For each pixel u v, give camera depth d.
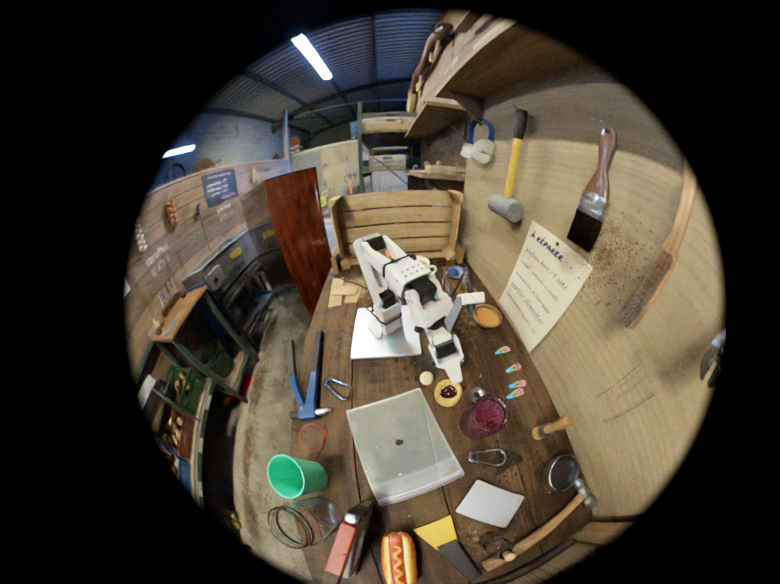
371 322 0.468
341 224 0.653
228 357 0.885
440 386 0.356
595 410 0.203
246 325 1.197
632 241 0.132
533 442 0.262
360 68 1.789
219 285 0.775
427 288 0.246
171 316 0.354
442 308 0.261
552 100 0.132
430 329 0.267
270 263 1.071
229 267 0.926
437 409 0.332
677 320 0.067
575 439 0.231
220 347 0.801
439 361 0.267
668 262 0.066
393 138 1.309
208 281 0.672
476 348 0.448
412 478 0.225
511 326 0.506
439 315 0.259
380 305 0.355
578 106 0.093
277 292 1.477
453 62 0.331
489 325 0.469
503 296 0.530
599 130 0.093
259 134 2.378
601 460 0.143
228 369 0.848
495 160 0.418
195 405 0.360
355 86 2.845
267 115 2.041
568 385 0.287
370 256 0.278
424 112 0.502
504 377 0.385
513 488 0.195
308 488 0.136
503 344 0.457
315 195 0.811
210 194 0.683
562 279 0.302
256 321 1.298
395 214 0.679
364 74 2.195
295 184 0.662
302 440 0.246
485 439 0.281
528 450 0.251
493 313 0.503
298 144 3.910
